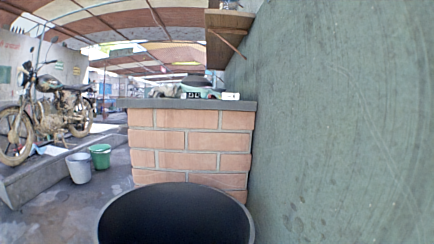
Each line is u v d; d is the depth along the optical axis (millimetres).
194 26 3154
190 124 563
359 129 141
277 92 392
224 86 1727
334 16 161
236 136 576
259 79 540
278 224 320
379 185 99
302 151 269
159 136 561
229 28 660
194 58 6630
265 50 470
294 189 281
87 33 2959
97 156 1508
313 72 236
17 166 682
